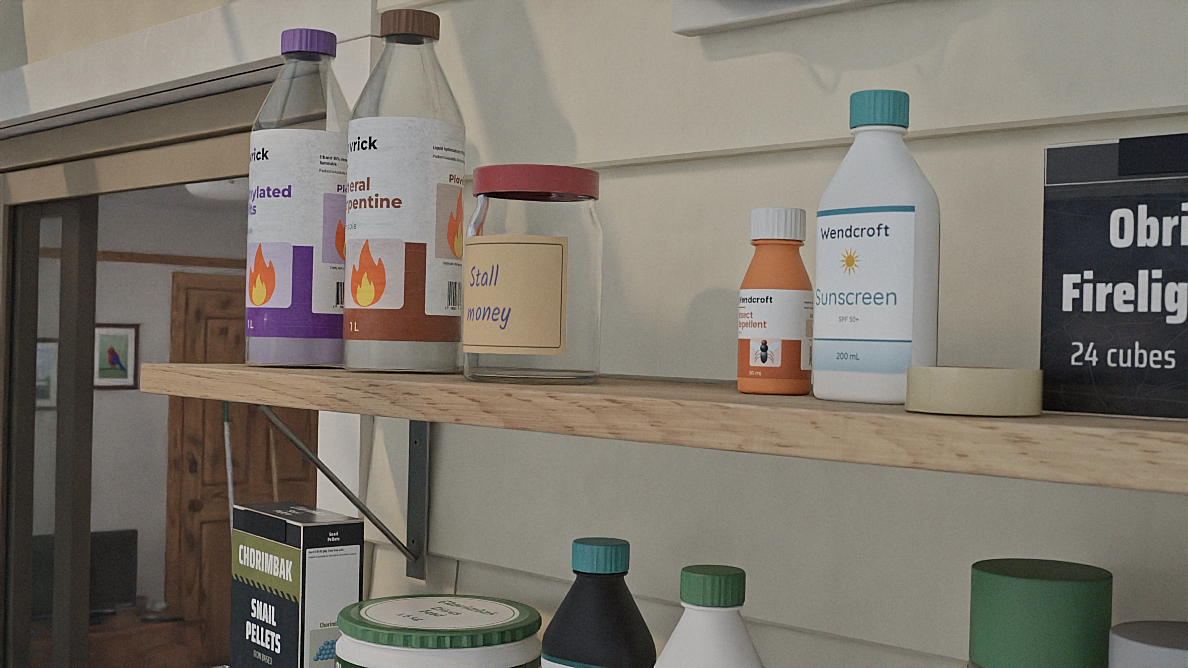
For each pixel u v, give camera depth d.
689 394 0.724
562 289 0.811
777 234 0.746
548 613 1.026
